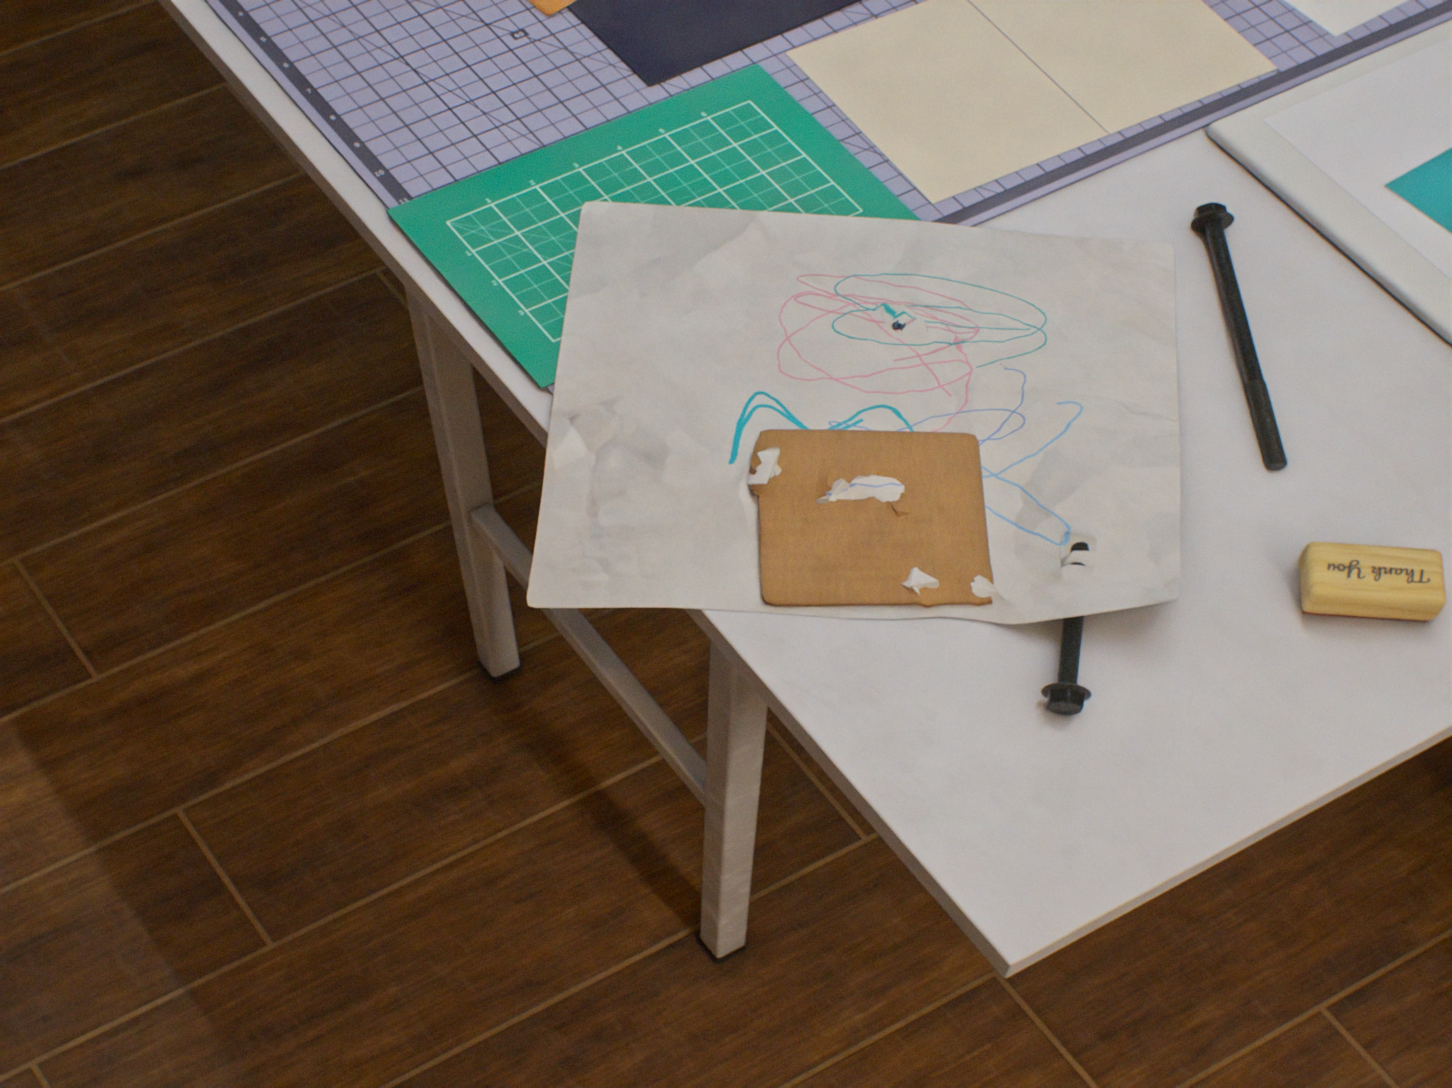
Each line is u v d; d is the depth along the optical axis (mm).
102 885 1756
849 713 1021
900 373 1121
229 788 1804
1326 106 1216
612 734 1836
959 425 1105
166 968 1719
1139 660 1039
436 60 1235
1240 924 1755
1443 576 1039
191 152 2174
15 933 1733
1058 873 980
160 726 1833
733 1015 1707
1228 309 1141
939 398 1113
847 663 1035
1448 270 1155
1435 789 1823
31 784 1802
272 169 2164
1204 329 1146
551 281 1149
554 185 1185
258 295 2079
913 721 1019
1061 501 1076
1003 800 999
